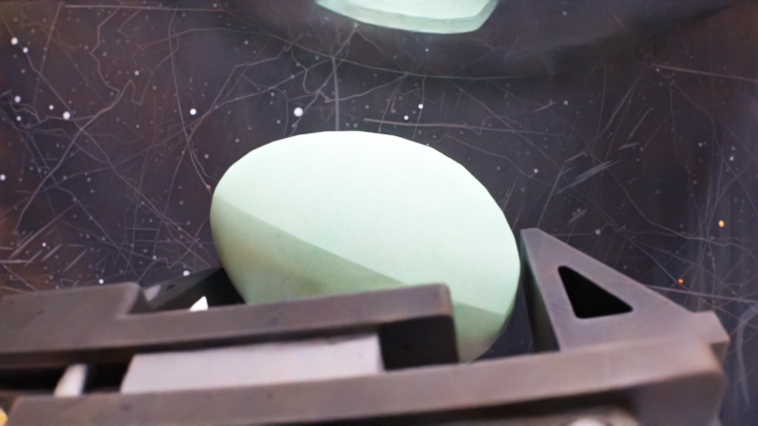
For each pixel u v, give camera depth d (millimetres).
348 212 121
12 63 176
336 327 89
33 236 178
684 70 174
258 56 175
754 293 177
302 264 121
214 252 178
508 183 176
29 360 95
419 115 176
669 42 174
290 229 123
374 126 176
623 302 118
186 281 136
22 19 175
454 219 123
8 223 178
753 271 177
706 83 174
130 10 175
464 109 175
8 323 101
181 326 94
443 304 89
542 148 176
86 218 178
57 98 176
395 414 74
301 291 122
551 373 75
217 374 87
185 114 176
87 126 177
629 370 73
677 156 175
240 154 177
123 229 178
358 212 120
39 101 176
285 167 131
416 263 118
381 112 176
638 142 175
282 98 176
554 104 175
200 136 176
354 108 176
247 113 176
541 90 175
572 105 175
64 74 176
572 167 176
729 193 176
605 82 175
